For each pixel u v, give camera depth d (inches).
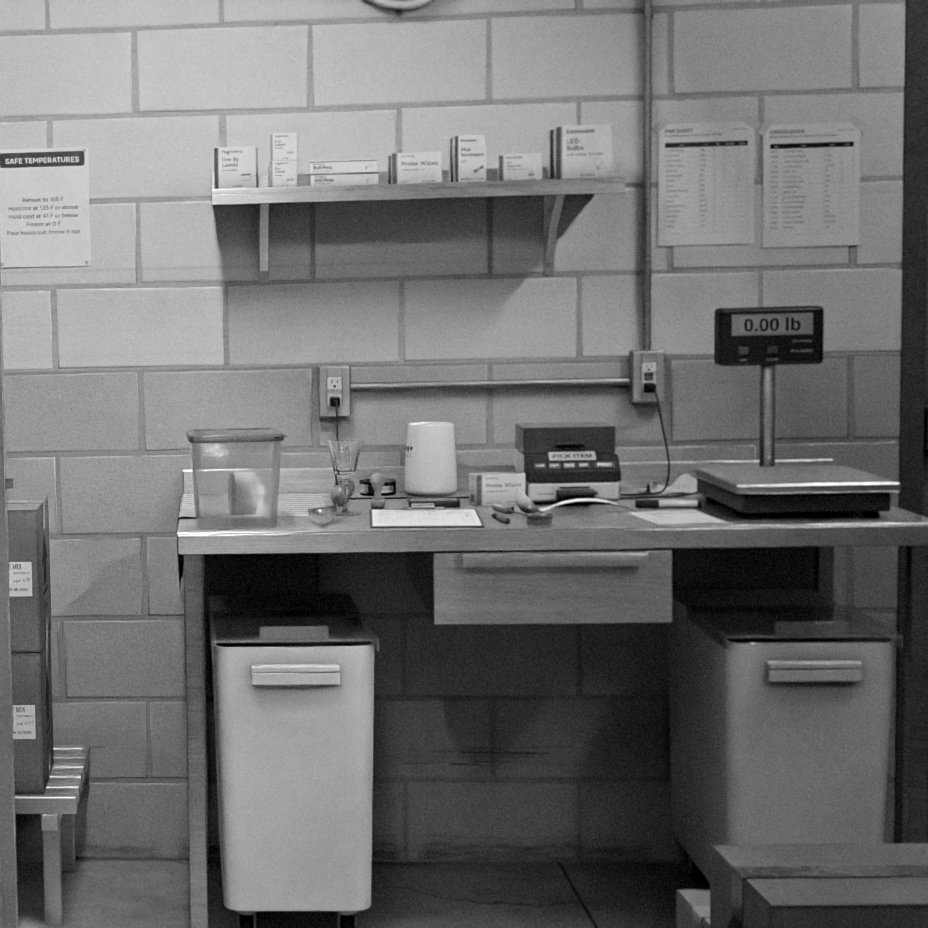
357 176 181.09
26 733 178.64
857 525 160.81
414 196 180.00
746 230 188.08
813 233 187.52
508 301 190.87
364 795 168.29
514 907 181.90
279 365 193.56
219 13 191.04
